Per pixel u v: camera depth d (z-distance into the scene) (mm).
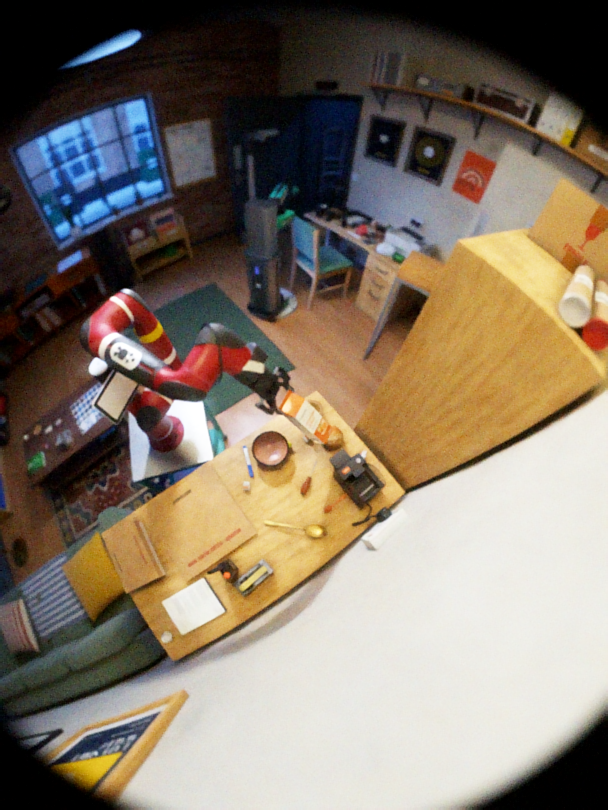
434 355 570
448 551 361
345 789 72
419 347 596
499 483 411
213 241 3317
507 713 70
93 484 1771
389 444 972
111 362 552
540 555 180
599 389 277
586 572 112
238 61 1187
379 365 2394
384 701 156
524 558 199
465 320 447
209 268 2983
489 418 519
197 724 242
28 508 1602
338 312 2679
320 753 121
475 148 1100
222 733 201
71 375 2219
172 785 100
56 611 977
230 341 558
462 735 76
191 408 1320
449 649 171
